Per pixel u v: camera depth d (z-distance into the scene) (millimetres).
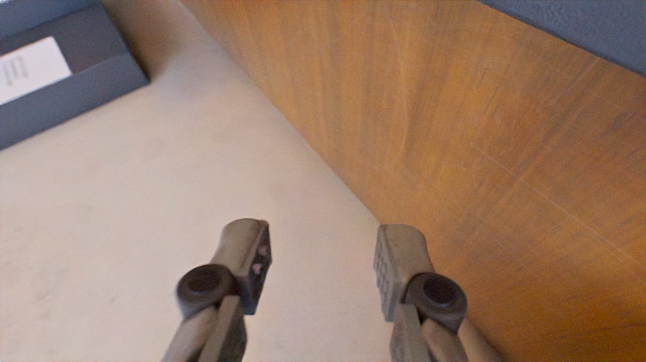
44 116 407
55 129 421
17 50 538
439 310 64
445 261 226
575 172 107
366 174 265
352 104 219
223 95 430
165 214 330
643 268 105
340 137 270
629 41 65
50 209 347
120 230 324
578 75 91
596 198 106
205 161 366
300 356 245
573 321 147
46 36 556
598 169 100
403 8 133
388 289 76
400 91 165
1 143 400
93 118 426
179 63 481
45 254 316
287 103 349
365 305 262
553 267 139
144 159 376
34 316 281
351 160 277
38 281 300
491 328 221
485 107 124
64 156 391
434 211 201
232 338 61
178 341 61
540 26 78
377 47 162
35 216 343
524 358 204
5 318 283
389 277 76
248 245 81
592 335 141
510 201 140
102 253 311
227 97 427
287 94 332
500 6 84
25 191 364
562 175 112
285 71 299
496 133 127
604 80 86
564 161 108
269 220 315
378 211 287
